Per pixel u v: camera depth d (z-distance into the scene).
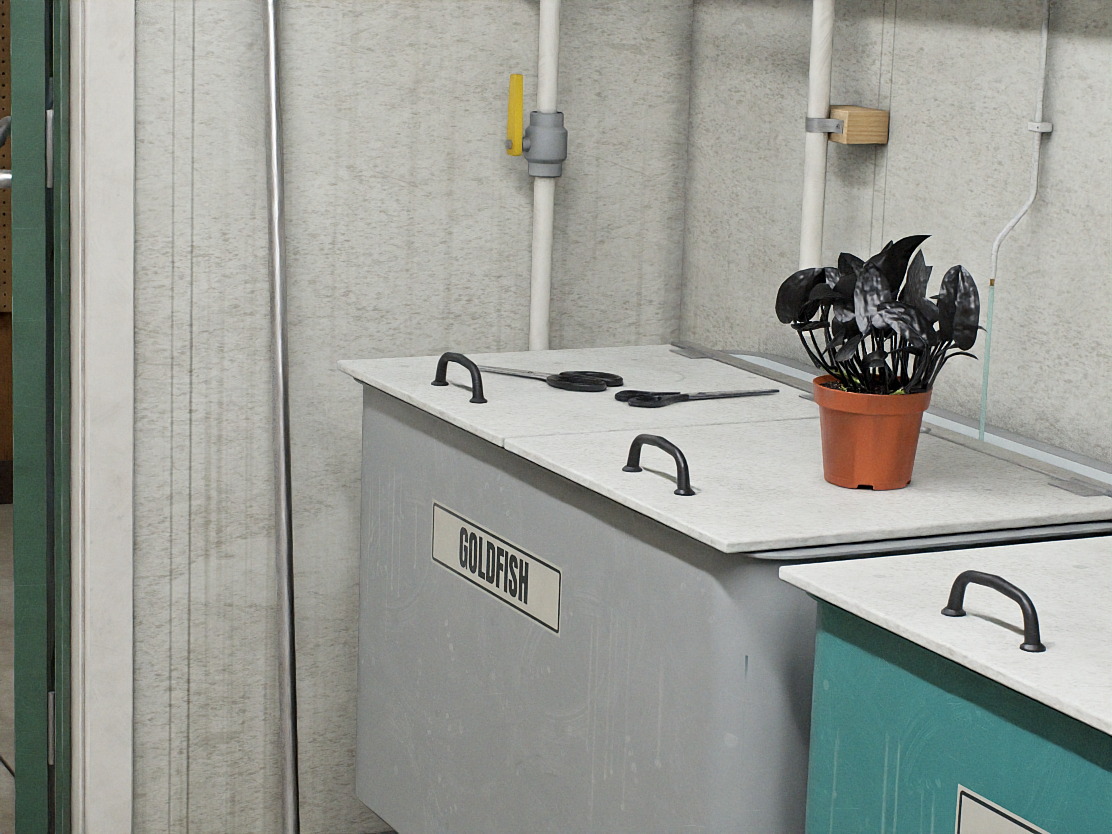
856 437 2.626
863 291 2.614
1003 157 3.025
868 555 2.478
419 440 3.085
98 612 3.423
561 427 2.899
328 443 3.536
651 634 2.591
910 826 2.196
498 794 2.940
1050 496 2.643
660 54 3.643
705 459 2.760
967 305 2.539
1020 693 2.027
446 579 3.037
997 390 3.061
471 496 2.961
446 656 3.050
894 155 3.225
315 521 3.549
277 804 3.605
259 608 3.537
